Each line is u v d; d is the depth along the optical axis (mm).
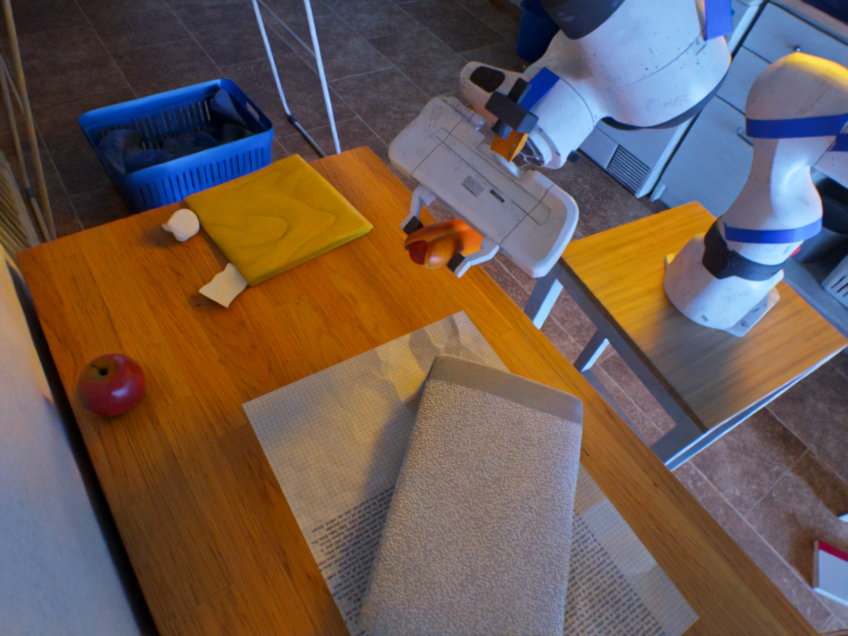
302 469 541
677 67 400
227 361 602
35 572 297
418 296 699
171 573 468
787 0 1606
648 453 610
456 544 478
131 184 1647
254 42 2661
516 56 2967
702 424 759
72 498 446
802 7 1582
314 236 718
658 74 404
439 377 581
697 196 2141
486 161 507
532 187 490
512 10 3232
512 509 505
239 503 513
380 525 520
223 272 667
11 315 544
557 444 554
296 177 784
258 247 693
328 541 504
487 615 449
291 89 2457
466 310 696
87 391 502
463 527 489
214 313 637
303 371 609
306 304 665
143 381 536
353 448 562
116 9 2675
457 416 553
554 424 568
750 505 1540
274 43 2682
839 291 1986
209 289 646
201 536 490
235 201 742
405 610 441
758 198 722
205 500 510
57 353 577
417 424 546
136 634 433
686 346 839
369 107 2459
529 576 473
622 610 504
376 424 583
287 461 544
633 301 880
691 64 399
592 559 529
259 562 484
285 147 2200
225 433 552
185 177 1767
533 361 663
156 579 464
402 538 474
